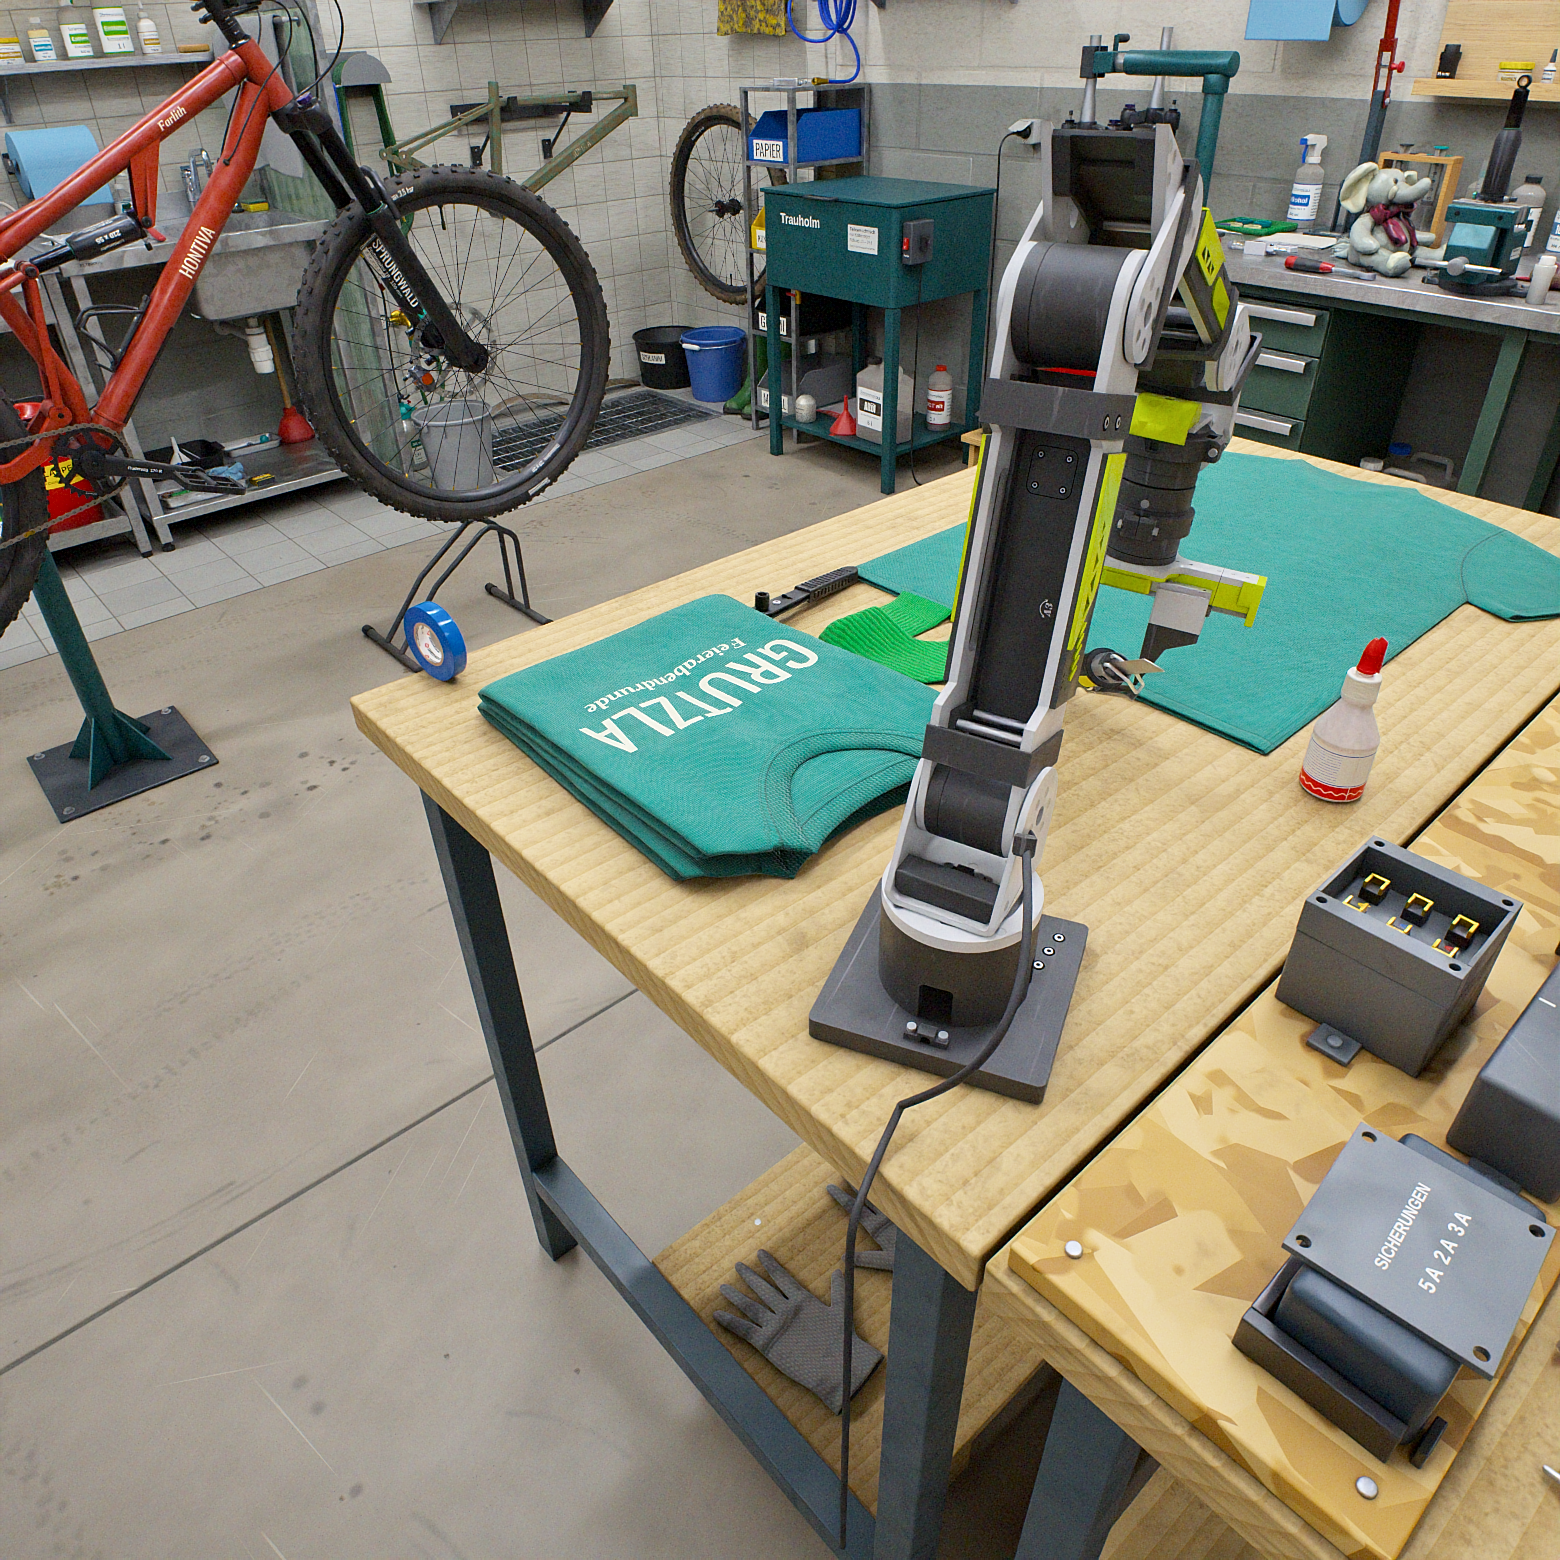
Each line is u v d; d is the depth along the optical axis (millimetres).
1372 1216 471
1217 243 591
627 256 4832
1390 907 631
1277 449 1513
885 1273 1311
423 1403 1310
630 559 3371
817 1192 1406
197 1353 1363
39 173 3184
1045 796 611
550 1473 1242
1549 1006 564
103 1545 1182
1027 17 3252
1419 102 2596
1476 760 880
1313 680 981
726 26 4036
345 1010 1848
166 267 1912
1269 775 870
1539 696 959
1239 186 2994
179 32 3431
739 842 764
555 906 800
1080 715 951
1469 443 2816
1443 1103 583
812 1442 1154
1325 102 2750
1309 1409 456
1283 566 1183
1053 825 823
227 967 1939
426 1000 1864
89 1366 1350
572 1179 1338
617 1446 1266
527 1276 1445
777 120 3851
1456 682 982
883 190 3504
